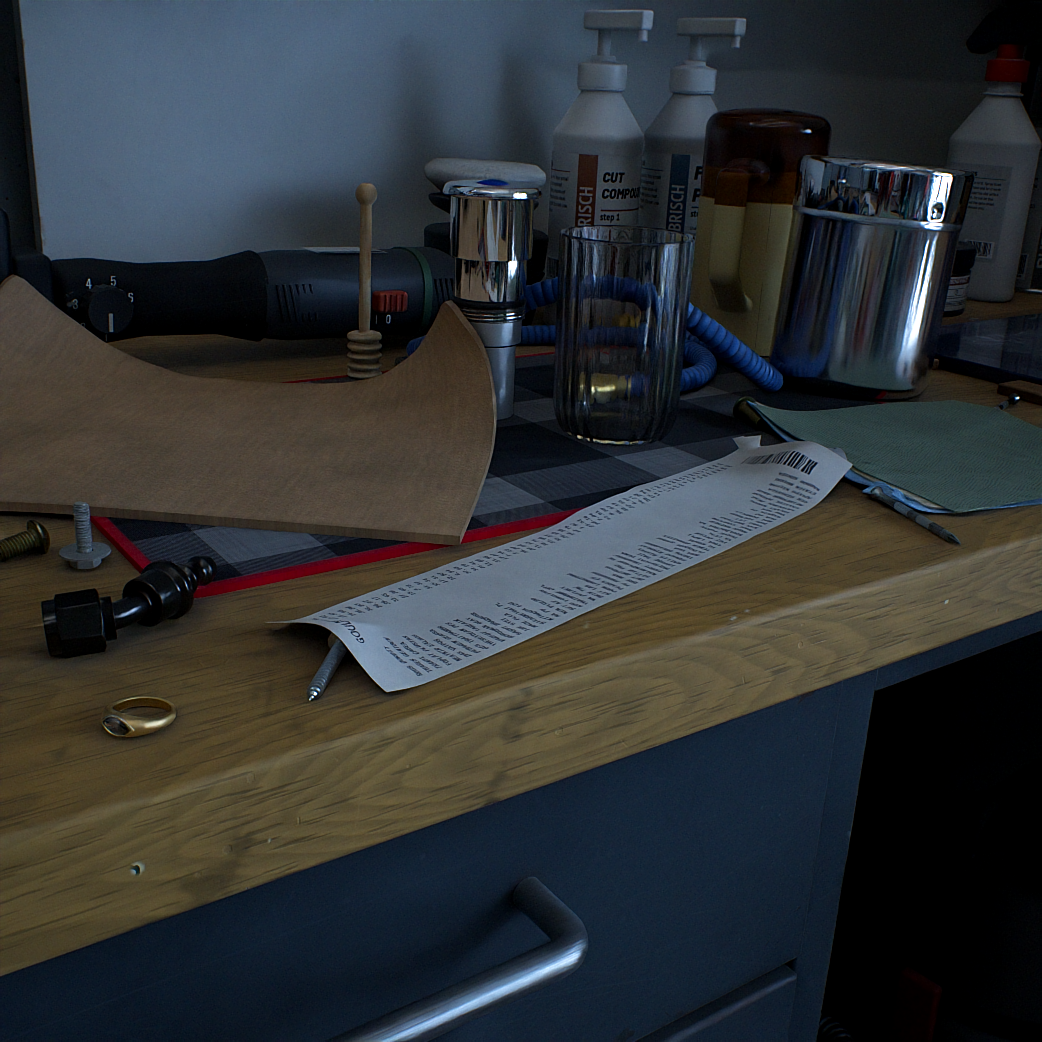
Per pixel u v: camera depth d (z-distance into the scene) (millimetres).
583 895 443
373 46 873
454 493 508
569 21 960
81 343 659
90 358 658
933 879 1175
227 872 326
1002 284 1067
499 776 373
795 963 557
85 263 675
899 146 1224
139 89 791
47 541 444
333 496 499
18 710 342
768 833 499
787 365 719
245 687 360
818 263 691
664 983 490
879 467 580
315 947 377
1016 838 1194
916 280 679
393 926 393
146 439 563
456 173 776
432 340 633
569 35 964
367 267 686
